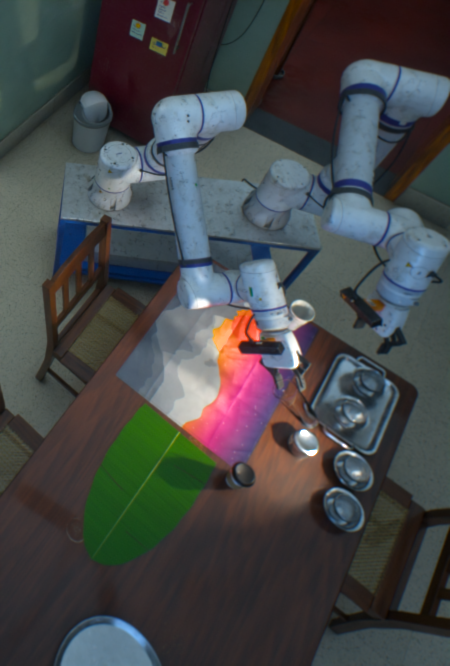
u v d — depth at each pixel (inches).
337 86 152.50
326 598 58.29
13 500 64.22
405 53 161.23
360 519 61.34
